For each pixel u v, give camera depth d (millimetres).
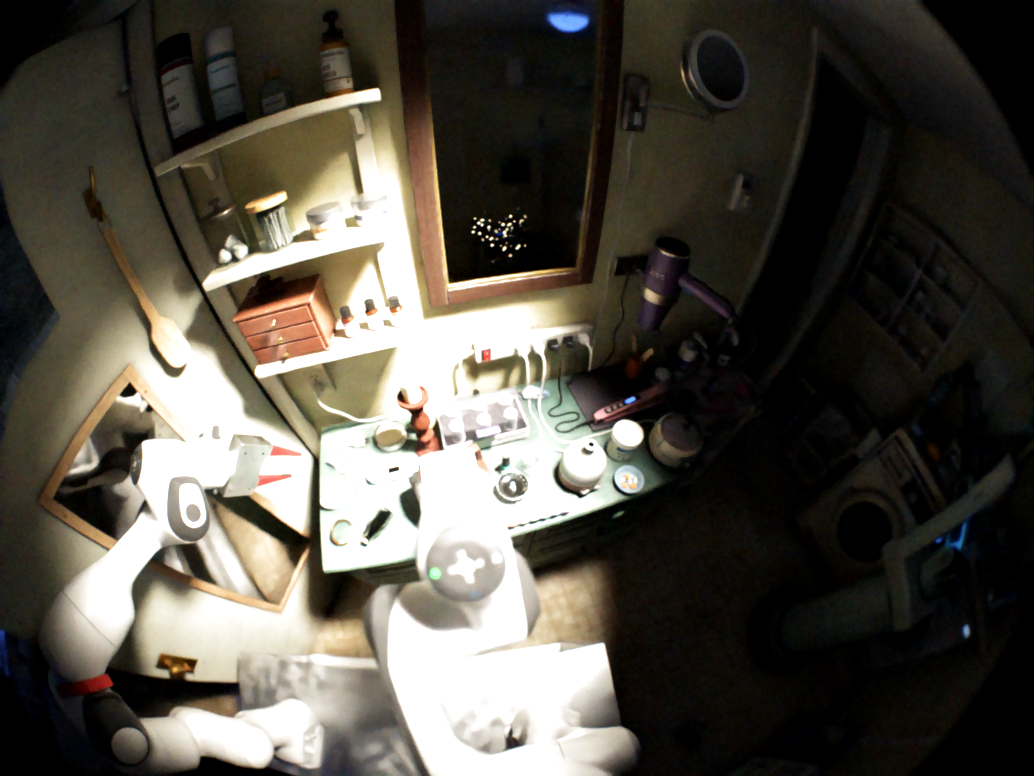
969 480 333
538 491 828
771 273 2114
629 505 951
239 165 421
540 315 901
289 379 817
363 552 716
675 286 704
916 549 416
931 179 468
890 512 757
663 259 673
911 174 582
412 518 781
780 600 1094
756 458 1720
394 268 677
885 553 545
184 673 406
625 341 1077
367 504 802
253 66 298
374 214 500
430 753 155
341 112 424
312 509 1097
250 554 783
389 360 874
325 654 1054
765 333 1935
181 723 193
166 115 279
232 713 762
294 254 471
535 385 1069
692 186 693
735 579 1260
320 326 602
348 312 628
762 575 1242
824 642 666
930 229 560
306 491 1055
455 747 164
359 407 971
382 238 502
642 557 1408
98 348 338
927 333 791
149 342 454
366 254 646
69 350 275
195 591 566
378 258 650
